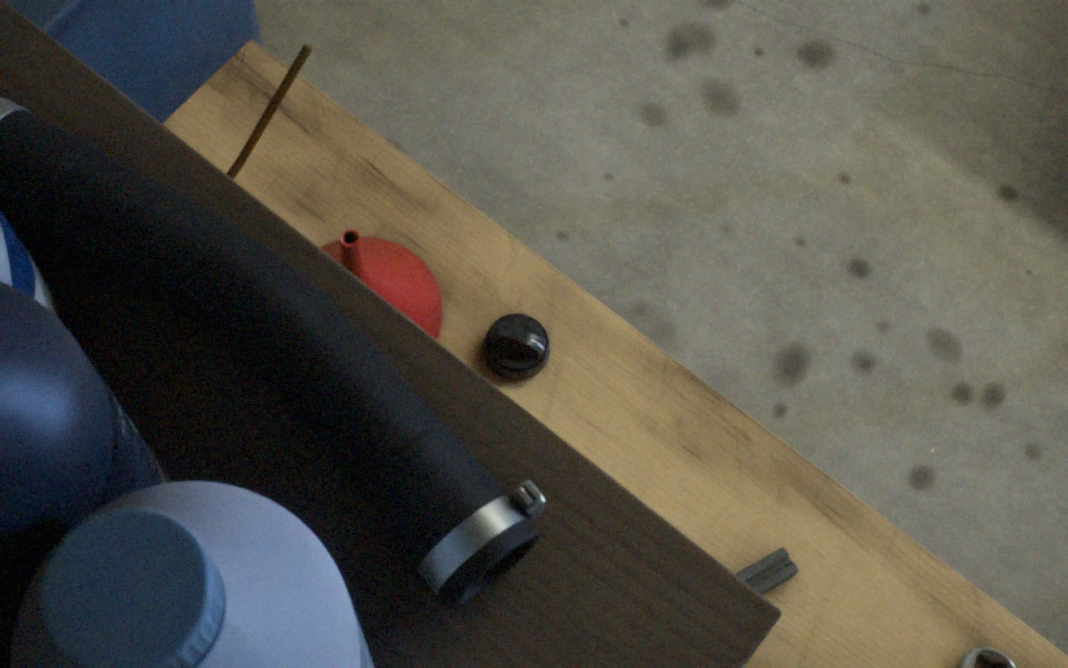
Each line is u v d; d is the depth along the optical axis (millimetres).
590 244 1997
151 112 1258
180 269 544
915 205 2040
